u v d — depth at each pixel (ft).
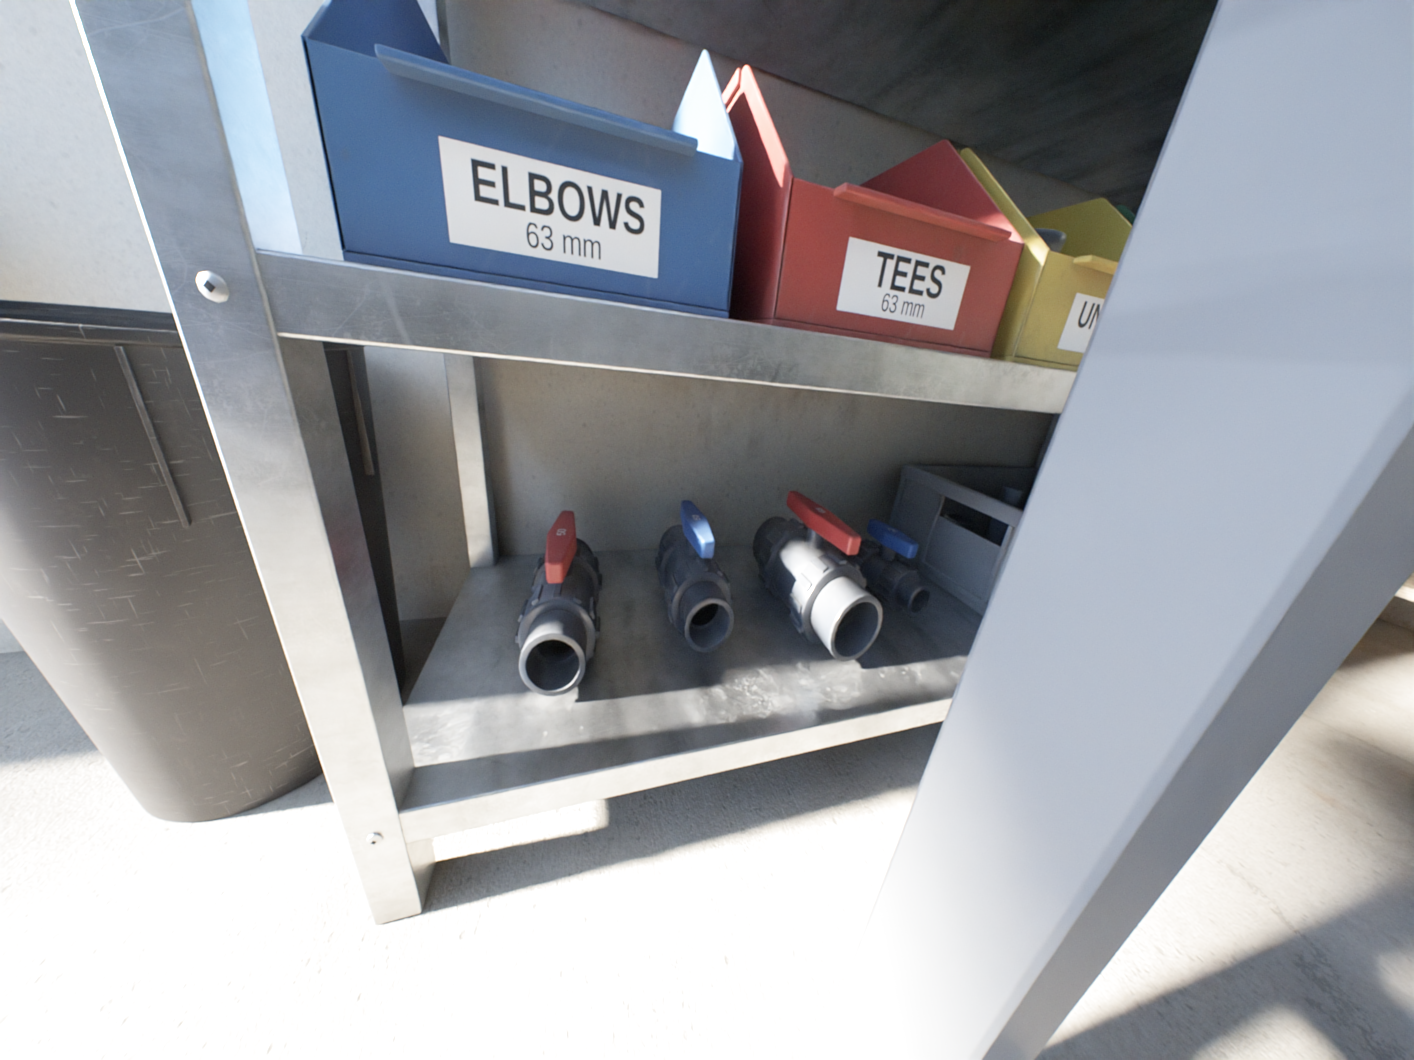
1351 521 0.167
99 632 0.872
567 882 1.093
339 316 0.568
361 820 0.858
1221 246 0.196
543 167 0.602
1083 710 0.253
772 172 0.775
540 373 1.753
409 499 1.772
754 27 1.367
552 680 1.201
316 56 0.501
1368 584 0.194
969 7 1.196
